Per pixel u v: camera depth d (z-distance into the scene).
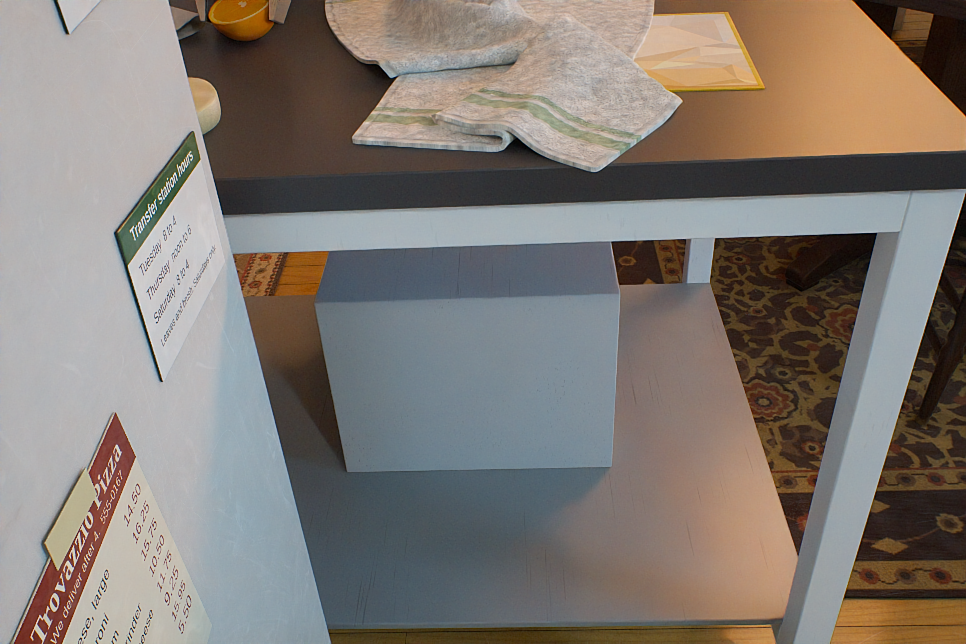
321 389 1.555
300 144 0.775
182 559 0.585
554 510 1.310
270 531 0.795
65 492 0.444
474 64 0.868
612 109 0.785
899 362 0.839
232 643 0.685
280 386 1.567
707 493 1.320
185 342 0.608
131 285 0.524
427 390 1.289
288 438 1.462
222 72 0.922
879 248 0.802
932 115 0.753
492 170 0.720
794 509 1.582
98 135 0.491
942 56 1.959
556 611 1.174
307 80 0.891
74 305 0.459
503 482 1.359
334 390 1.293
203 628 0.619
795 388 1.832
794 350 1.928
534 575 1.221
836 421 0.926
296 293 2.214
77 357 0.460
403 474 1.384
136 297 0.528
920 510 1.565
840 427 0.915
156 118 0.570
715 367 1.545
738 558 1.225
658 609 1.168
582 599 1.186
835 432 0.930
